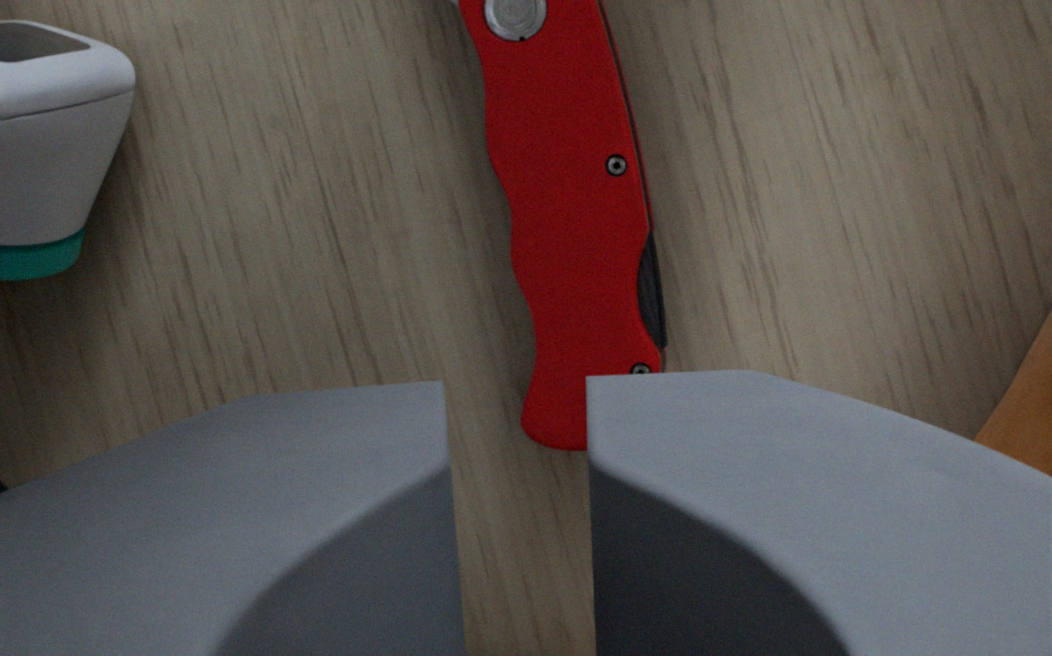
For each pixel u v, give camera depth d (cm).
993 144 29.8
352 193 32.5
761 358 31.1
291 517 7.7
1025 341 30.0
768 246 30.9
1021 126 29.6
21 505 8.3
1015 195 29.8
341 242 32.6
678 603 7.9
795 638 6.7
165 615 6.6
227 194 33.0
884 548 6.9
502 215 31.9
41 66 29.8
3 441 34.7
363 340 32.7
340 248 32.6
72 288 34.0
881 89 30.1
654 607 8.2
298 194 32.7
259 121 32.7
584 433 30.8
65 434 34.4
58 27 33.4
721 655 7.5
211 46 32.7
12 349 34.4
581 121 30.1
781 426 9.1
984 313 30.1
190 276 33.4
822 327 30.8
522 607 32.6
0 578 7.1
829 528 7.1
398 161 32.2
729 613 7.4
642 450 8.7
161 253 33.4
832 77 30.3
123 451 9.5
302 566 7.2
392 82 32.0
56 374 34.2
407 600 8.4
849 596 6.4
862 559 6.7
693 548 7.6
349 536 7.7
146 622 6.5
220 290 33.3
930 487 7.7
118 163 33.4
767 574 6.9
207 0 32.7
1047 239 29.8
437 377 32.5
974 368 30.3
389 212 32.3
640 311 30.6
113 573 7.1
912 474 7.9
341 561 7.6
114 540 7.5
